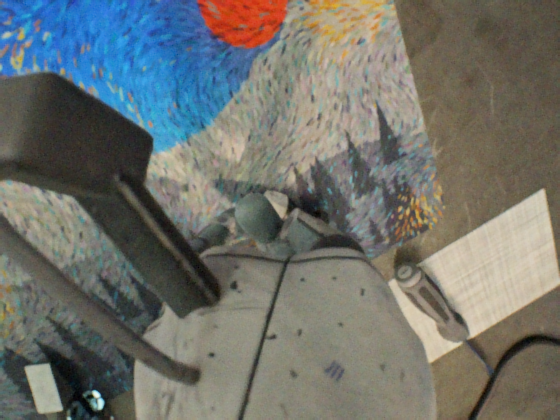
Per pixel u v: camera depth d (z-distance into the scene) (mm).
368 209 246
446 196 259
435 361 325
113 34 174
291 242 131
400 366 68
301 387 58
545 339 343
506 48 226
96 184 55
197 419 55
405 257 271
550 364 370
